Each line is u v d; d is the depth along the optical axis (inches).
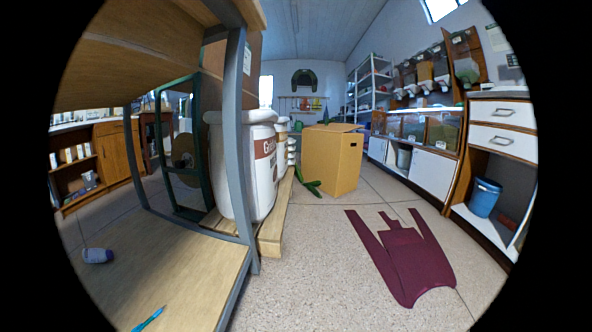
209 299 6.75
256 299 12.29
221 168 18.01
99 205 15.94
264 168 19.58
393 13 48.14
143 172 45.78
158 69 6.51
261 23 9.42
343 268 17.40
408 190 41.79
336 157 38.57
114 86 4.93
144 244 9.39
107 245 5.35
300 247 22.61
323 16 86.04
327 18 88.31
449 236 16.30
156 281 6.01
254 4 6.64
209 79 21.78
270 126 21.58
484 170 17.19
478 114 12.36
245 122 16.36
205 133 23.38
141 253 7.98
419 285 9.94
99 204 16.28
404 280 12.02
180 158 26.10
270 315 10.18
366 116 128.28
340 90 198.30
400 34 52.06
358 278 15.04
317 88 200.91
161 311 3.48
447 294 5.72
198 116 20.71
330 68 190.02
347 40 122.48
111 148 25.72
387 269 15.10
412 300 8.24
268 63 195.13
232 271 10.35
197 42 8.08
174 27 5.02
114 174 27.34
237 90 10.33
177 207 27.47
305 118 214.94
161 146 22.94
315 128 47.76
